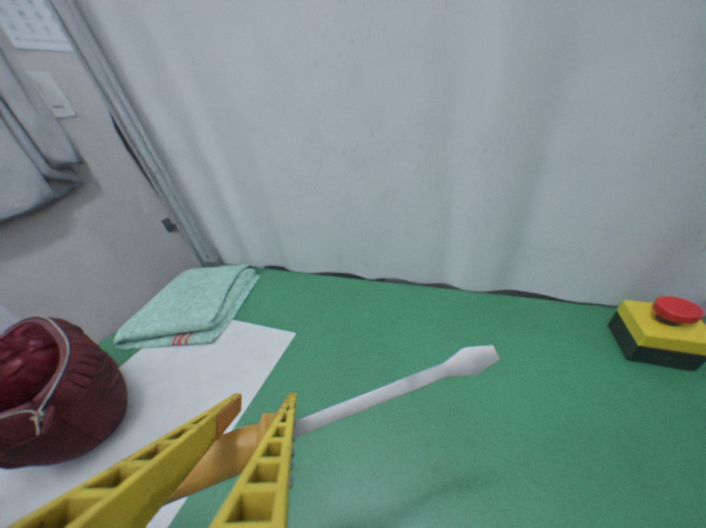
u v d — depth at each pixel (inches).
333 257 23.79
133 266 41.63
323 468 11.90
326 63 14.85
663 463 10.40
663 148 11.97
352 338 17.89
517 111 13.05
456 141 15.06
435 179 16.57
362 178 18.04
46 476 13.39
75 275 35.23
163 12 16.45
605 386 13.04
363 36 13.69
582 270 16.40
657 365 13.52
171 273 47.47
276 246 25.51
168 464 3.50
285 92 16.73
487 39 11.98
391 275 22.74
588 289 16.92
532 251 17.31
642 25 10.39
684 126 11.37
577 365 14.11
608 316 16.38
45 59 31.19
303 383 15.61
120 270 40.02
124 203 39.80
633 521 9.26
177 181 24.90
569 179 14.23
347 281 23.36
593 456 10.88
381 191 18.46
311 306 21.27
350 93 15.23
